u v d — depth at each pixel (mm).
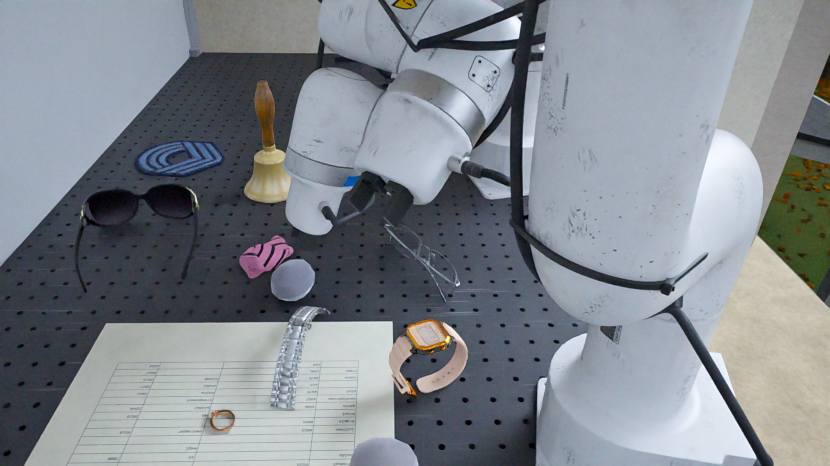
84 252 731
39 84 784
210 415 528
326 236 770
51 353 588
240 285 683
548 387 472
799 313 1900
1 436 506
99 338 606
